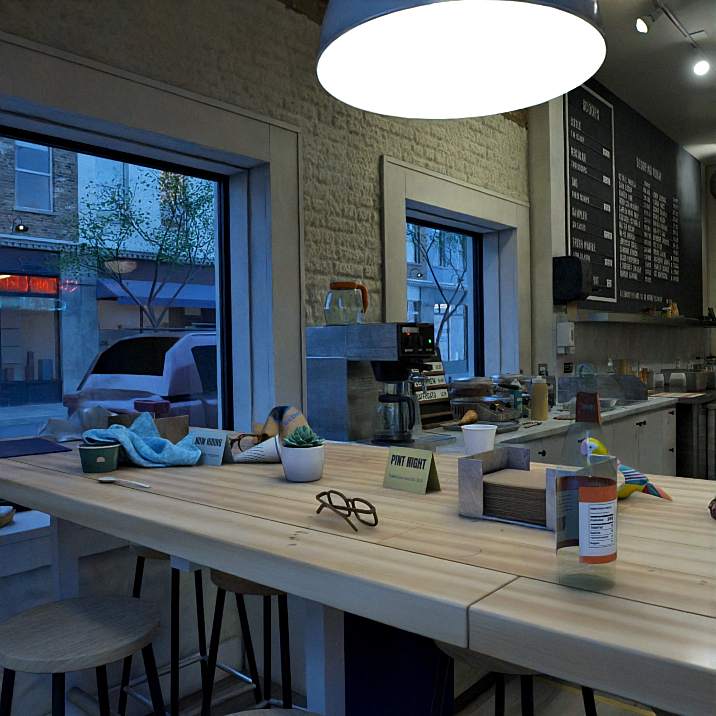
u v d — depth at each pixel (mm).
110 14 2328
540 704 2436
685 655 535
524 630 612
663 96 5668
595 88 5280
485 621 638
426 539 881
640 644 558
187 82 2569
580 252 5019
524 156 4704
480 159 4247
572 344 4642
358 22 1141
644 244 6141
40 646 1276
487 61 1579
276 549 847
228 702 2490
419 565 776
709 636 569
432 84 1614
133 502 1122
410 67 1593
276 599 2617
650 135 6327
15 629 1355
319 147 3129
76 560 2023
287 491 1192
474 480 988
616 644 560
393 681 1655
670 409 4696
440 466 1415
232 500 1127
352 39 1485
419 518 989
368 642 1702
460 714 2383
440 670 1362
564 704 2432
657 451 4470
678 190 7032
